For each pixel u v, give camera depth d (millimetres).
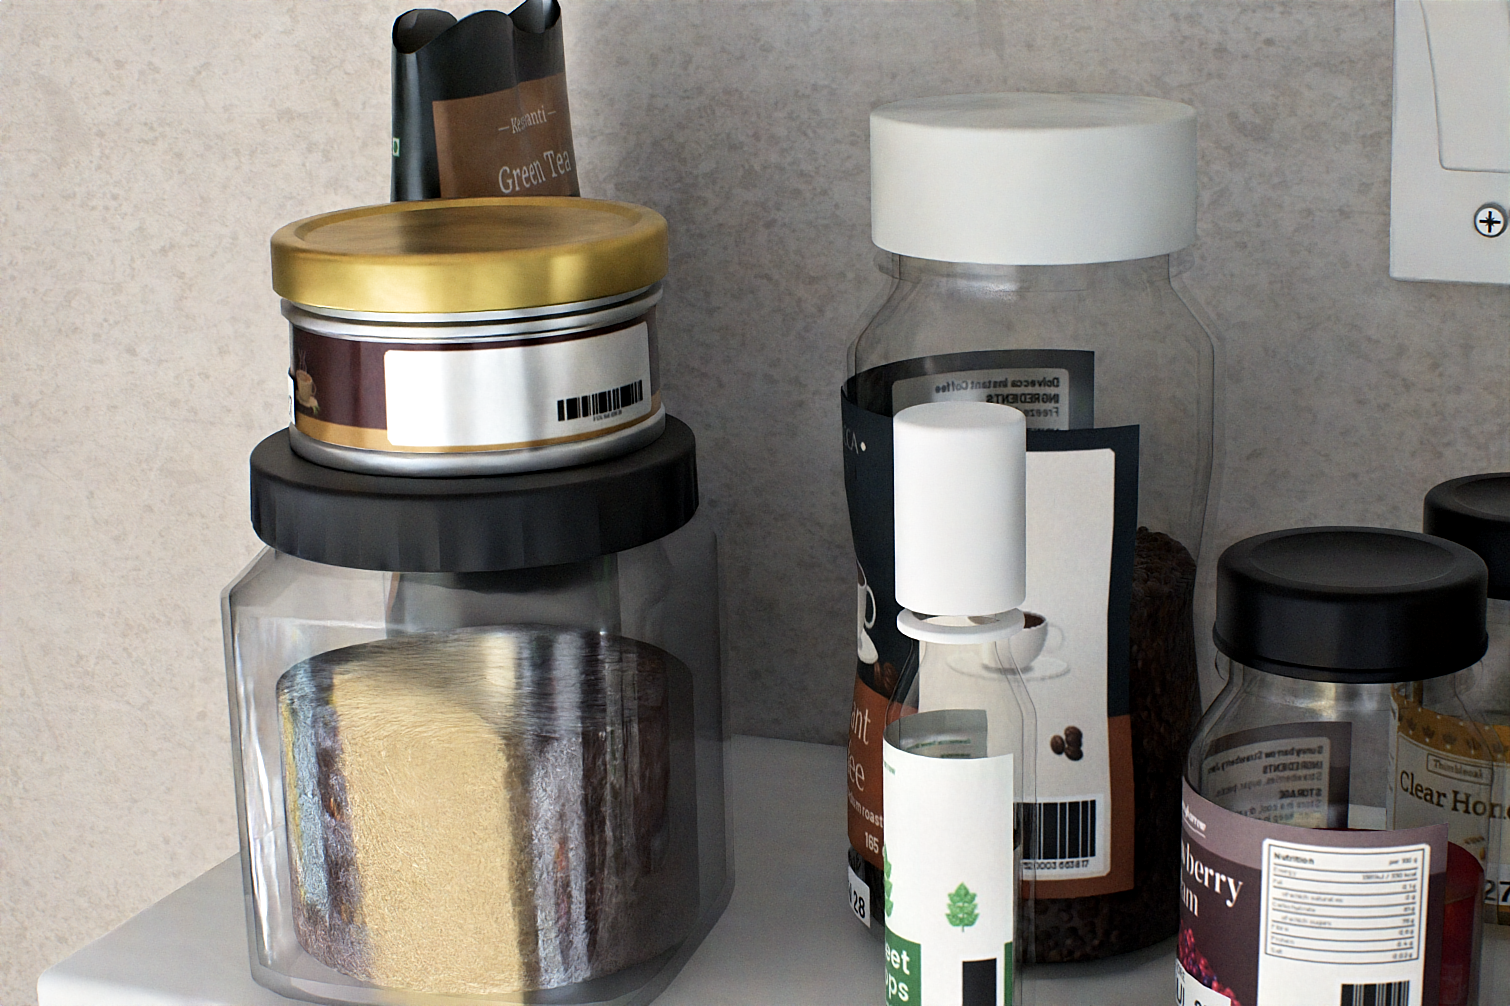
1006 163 545
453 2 727
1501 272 625
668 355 727
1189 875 532
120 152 779
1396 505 661
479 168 642
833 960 597
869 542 580
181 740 819
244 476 788
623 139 717
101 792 836
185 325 783
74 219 790
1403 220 631
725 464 728
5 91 789
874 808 591
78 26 774
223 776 816
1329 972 512
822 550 723
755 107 701
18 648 835
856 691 600
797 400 715
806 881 640
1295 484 669
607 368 562
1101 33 662
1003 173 545
